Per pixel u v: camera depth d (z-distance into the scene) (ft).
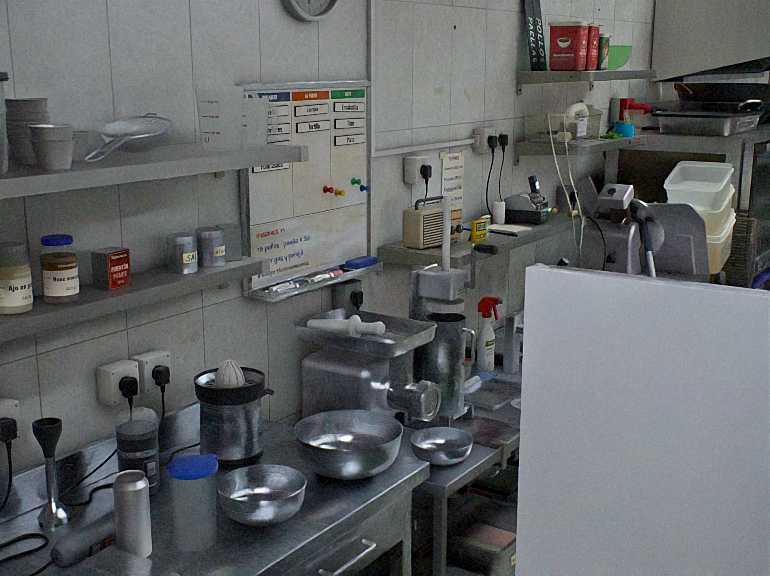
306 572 6.682
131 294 6.893
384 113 10.097
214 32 7.924
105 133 6.966
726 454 3.798
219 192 8.210
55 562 6.119
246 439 7.682
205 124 7.972
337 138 9.352
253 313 8.776
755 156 13.252
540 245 13.755
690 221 12.496
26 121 6.088
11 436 6.507
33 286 6.795
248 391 7.579
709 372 3.772
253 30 8.302
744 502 3.797
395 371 8.714
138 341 7.671
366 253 10.051
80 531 6.241
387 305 10.623
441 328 9.223
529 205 11.700
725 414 3.770
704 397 3.802
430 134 10.905
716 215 12.400
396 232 10.585
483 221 10.574
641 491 4.022
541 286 4.091
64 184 5.788
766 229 15.307
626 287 3.888
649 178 13.988
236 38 8.144
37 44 6.578
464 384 9.521
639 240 12.919
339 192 9.437
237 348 8.657
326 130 9.223
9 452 6.545
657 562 4.044
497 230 11.250
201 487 7.298
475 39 11.467
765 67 20.423
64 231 6.951
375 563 10.027
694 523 3.924
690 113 14.599
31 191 5.606
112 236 7.318
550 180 13.748
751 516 3.792
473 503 10.832
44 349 6.940
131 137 6.689
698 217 12.395
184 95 7.739
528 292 4.129
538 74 12.311
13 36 6.423
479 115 11.785
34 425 6.557
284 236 8.902
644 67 16.269
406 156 10.554
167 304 7.878
